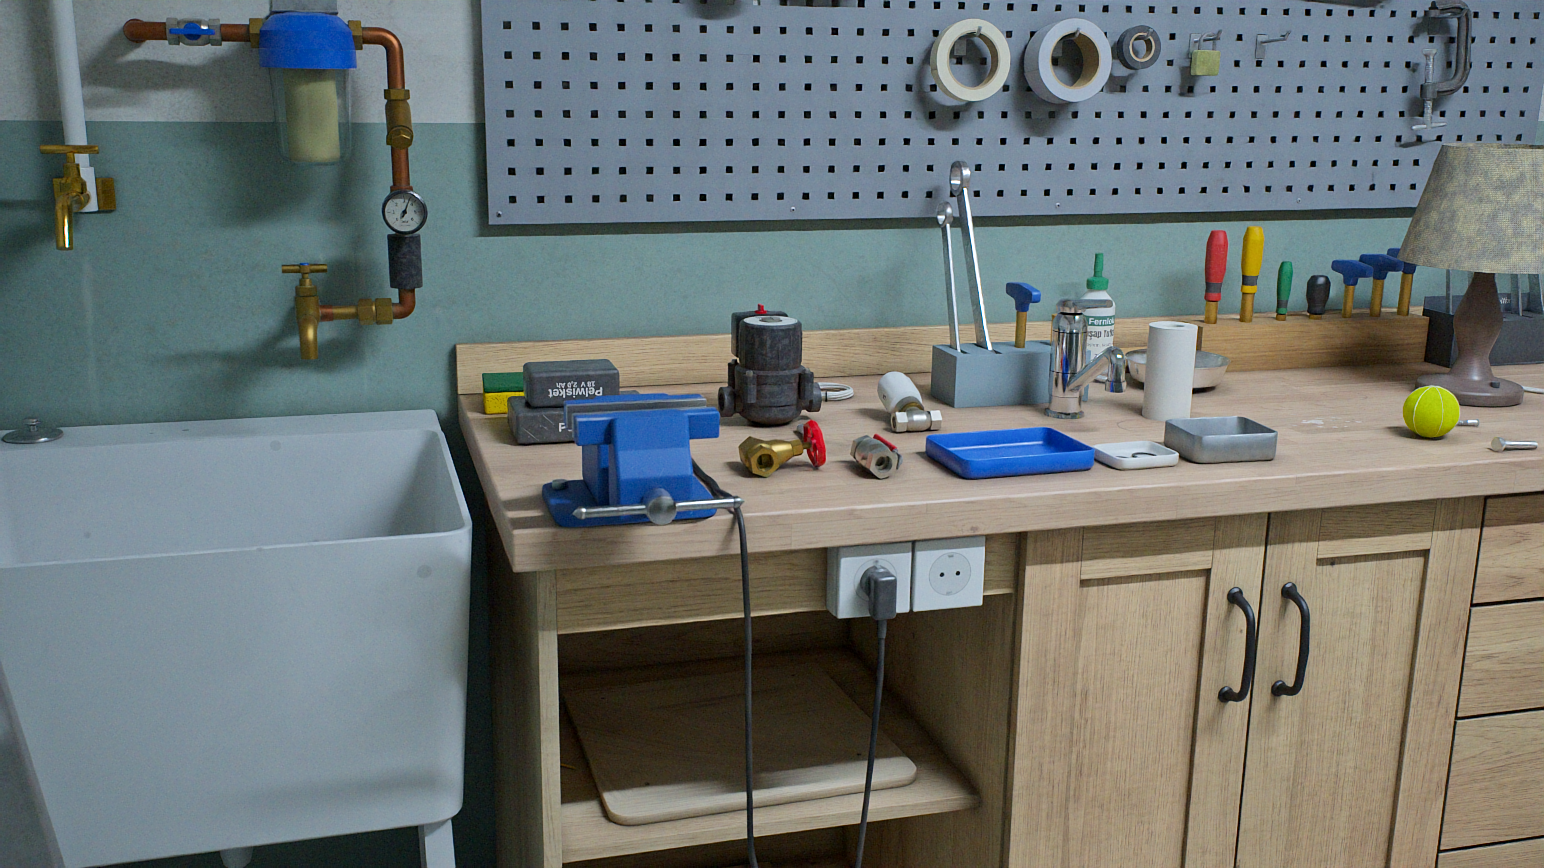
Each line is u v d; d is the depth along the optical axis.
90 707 1.507
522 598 1.718
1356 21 2.332
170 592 1.494
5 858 1.212
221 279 1.984
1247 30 2.284
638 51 2.040
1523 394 2.131
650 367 2.157
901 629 2.104
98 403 1.980
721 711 2.058
